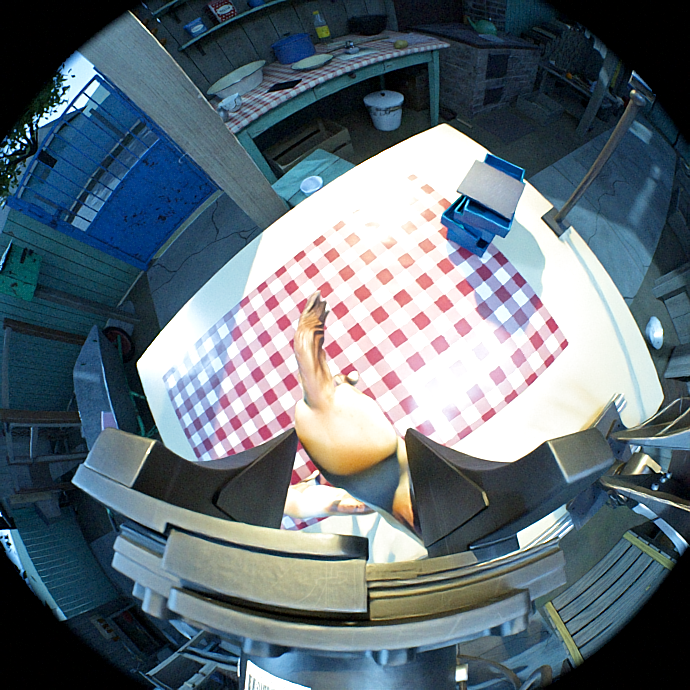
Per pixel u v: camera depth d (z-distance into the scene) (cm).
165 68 14.4
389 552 37.8
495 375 38.9
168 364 55.4
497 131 124.0
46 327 120.2
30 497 85.3
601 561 60.1
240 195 48.1
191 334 54.6
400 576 5.2
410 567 5.4
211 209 166.8
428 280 43.9
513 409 37.3
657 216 77.9
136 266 165.7
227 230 157.6
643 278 85.1
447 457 8.5
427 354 42.2
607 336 33.5
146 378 57.1
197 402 51.4
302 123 143.4
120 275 161.2
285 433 12.7
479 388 39.3
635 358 30.4
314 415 12.7
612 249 94.9
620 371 31.5
